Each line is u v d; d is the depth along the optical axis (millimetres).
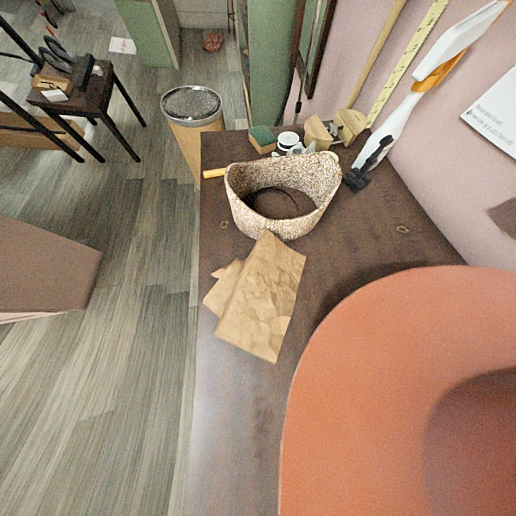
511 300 171
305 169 416
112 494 893
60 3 3075
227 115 2261
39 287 1026
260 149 528
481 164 359
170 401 1002
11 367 1100
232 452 258
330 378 143
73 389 1042
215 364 300
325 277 368
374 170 510
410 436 132
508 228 337
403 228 422
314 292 354
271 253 345
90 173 1779
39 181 1712
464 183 380
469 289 174
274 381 290
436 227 423
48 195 1645
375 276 370
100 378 1056
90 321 1186
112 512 876
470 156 372
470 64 379
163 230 1499
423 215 438
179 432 952
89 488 904
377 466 126
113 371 1067
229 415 273
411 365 148
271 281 336
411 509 121
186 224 1527
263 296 322
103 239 1457
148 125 2141
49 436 976
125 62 2690
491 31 362
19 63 2466
